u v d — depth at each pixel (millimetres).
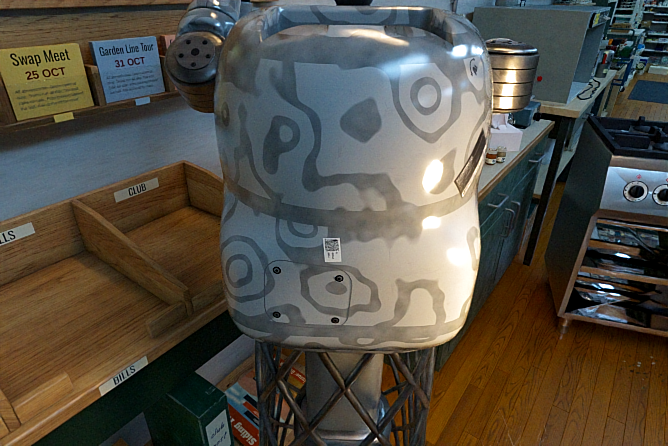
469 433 1493
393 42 300
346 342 402
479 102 339
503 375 1717
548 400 1615
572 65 1918
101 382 572
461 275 373
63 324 667
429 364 521
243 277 378
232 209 387
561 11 1865
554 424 1527
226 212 396
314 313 384
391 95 297
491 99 368
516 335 1914
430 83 304
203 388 925
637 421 1540
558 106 1996
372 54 296
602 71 2612
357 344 404
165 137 963
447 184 341
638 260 1758
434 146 317
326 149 307
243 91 328
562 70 1948
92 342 634
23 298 721
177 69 504
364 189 319
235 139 347
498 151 1496
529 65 497
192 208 1014
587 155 1786
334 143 305
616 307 1871
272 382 473
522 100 516
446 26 342
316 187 321
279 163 323
